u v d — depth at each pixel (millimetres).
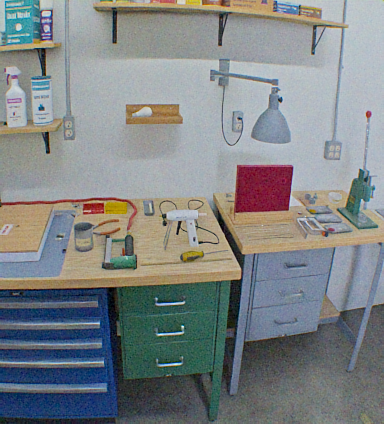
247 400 2025
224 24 1850
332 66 2112
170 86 1999
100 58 1885
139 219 1922
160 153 2112
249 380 2163
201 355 1702
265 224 1879
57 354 1595
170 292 1556
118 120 2010
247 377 2185
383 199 2494
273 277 1809
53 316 1526
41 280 1398
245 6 1738
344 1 1977
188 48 1947
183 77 1995
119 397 2005
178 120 1917
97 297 1526
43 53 1814
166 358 1673
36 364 1560
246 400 2025
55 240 1679
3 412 1667
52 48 1820
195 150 2142
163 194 2196
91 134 2008
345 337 2494
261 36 1988
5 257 1469
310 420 1882
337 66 2116
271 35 1995
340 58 2089
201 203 2140
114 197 2122
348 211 2025
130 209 2026
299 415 1918
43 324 1498
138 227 1841
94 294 1532
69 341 1567
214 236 1791
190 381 2147
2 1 1685
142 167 2121
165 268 1526
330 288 2664
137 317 1570
